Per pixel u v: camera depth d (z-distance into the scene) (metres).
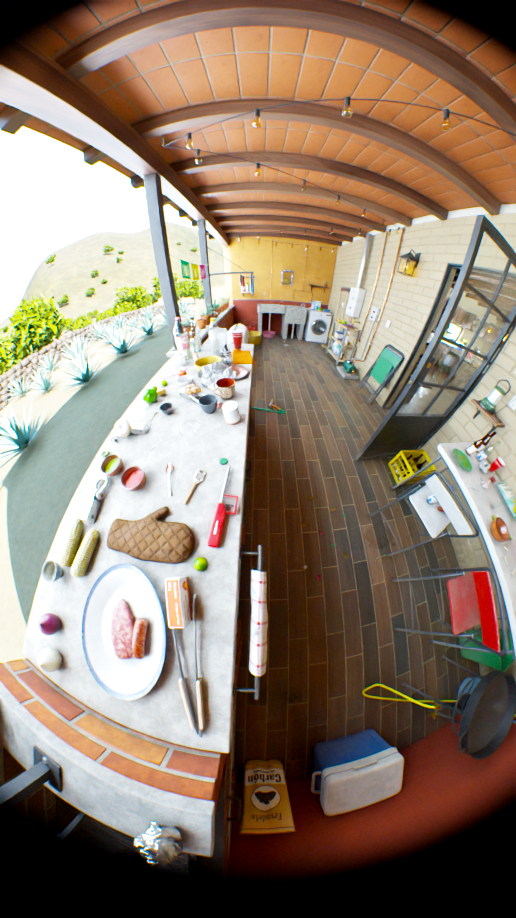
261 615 0.284
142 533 0.375
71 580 0.252
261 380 2.656
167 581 0.282
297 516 1.247
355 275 2.359
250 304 3.982
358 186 0.636
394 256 1.333
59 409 2.288
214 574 0.347
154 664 0.153
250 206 1.292
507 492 0.427
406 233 0.982
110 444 0.638
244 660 0.526
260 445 1.759
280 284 3.547
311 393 2.424
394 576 0.811
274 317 4.235
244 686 0.393
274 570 0.965
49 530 0.906
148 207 0.571
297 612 0.750
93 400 2.422
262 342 3.984
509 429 0.511
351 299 2.487
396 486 1.275
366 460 1.597
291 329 4.470
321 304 3.842
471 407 0.850
